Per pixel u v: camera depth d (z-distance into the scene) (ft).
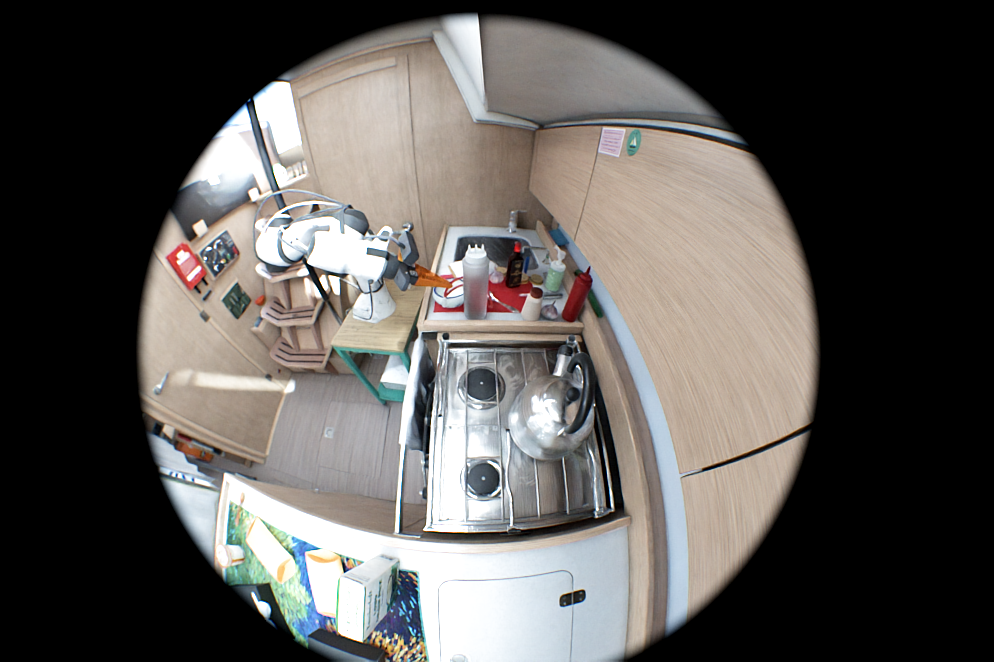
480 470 1.443
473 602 0.795
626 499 1.173
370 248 1.279
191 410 1.608
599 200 1.194
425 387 2.065
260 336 3.622
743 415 0.353
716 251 0.437
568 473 1.490
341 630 0.314
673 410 0.723
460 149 2.451
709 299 0.519
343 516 1.306
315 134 1.713
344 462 3.792
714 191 0.346
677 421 0.688
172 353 1.270
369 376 5.085
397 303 3.257
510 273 2.338
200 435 1.714
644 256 0.885
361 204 3.068
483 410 1.812
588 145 1.089
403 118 1.883
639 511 0.994
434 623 0.667
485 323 2.094
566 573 0.902
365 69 1.022
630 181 0.818
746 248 0.300
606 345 1.780
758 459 0.250
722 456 0.406
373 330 2.920
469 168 2.740
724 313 0.453
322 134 1.760
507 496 1.398
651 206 0.730
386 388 4.389
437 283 1.783
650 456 1.278
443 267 2.785
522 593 0.833
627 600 0.657
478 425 1.637
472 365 2.074
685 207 0.522
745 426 0.336
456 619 0.701
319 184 2.520
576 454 1.580
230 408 2.642
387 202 3.130
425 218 3.487
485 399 1.792
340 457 3.844
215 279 2.097
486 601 0.801
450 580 0.900
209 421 2.009
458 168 2.733
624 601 0.659
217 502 0.965
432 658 0.456
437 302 2.186
